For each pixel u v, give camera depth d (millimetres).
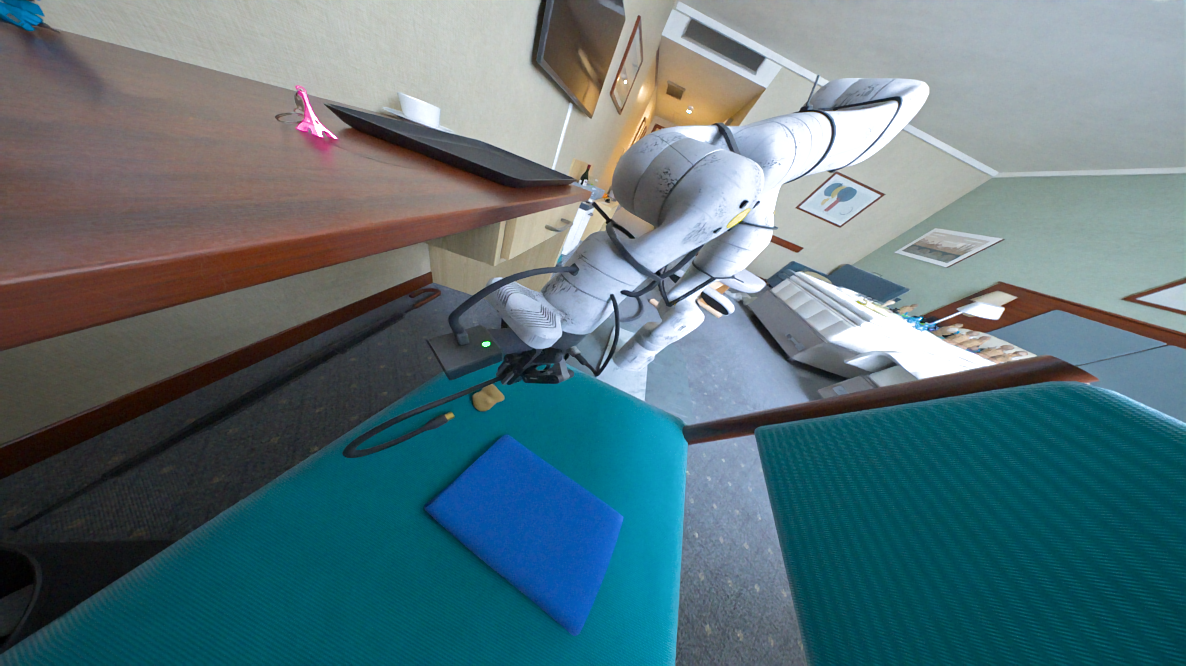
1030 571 124
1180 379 1380
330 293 685
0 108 121
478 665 168
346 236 141
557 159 1600
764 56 2274
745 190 130
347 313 766
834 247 3472
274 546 179
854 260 3563
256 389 533
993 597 125
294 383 593
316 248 130
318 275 630
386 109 523
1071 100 1583
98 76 192
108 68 213
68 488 378
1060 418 152
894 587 148
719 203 131
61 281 73
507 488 244
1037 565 124
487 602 192
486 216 267
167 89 221
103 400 417
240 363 570
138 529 370
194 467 436
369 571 184
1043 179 2311
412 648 165
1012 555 130
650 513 283
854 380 1211
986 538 139
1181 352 1413
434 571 195
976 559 136
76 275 74
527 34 830
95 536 354
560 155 1646
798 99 2459
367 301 812
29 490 365
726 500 729
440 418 278
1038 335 1865
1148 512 115
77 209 90
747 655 482
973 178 2696
